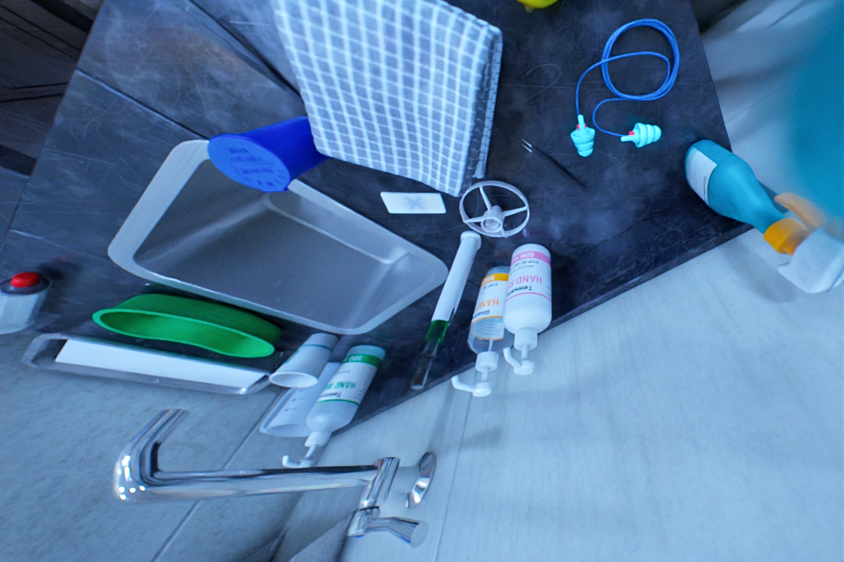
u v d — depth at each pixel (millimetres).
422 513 337
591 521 235
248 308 423
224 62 230
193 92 240
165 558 391
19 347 384
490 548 267
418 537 243
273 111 259
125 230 311
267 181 227
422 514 337
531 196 367
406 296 459
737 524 187
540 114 297
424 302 484
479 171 300
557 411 321
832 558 158
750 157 407
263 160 215
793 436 198
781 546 171
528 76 270
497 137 307
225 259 416
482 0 228
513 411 358
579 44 259
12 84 314
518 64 262
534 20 242
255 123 263
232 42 222
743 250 316
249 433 507
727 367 250
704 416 236
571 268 453
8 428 353
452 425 406
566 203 383
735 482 200
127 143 258
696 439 229
